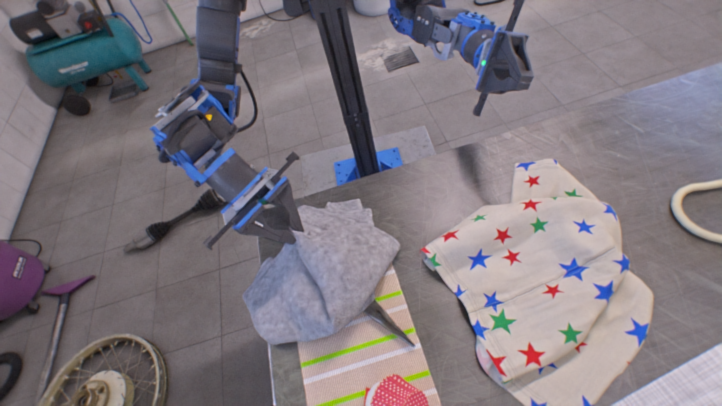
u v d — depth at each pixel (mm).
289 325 502
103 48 2285
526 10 2282
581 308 440
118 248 1810
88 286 1713
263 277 569
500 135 654
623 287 466
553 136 631
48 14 2103
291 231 508
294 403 471
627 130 610
